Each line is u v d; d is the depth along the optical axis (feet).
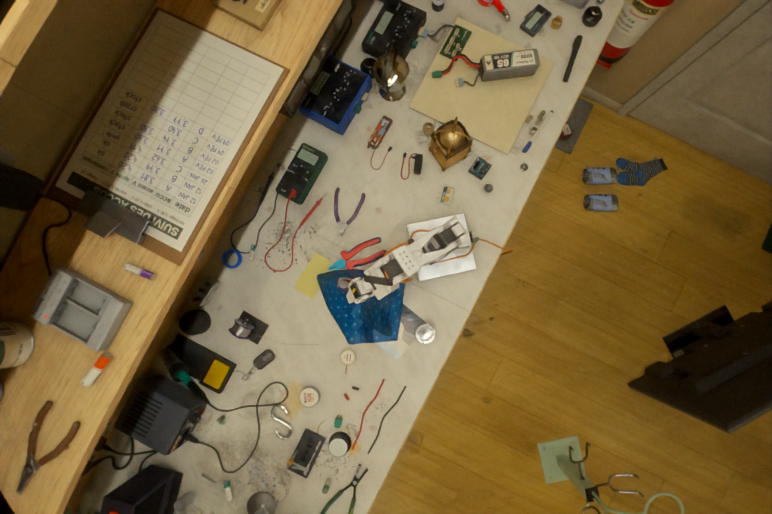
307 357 3.107
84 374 1.586
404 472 5.718
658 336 5.851
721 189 6.021
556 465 5.695
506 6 3.326
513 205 3.191
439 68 3.255
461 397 5.798
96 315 1.543
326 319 3.129
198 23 1.702
